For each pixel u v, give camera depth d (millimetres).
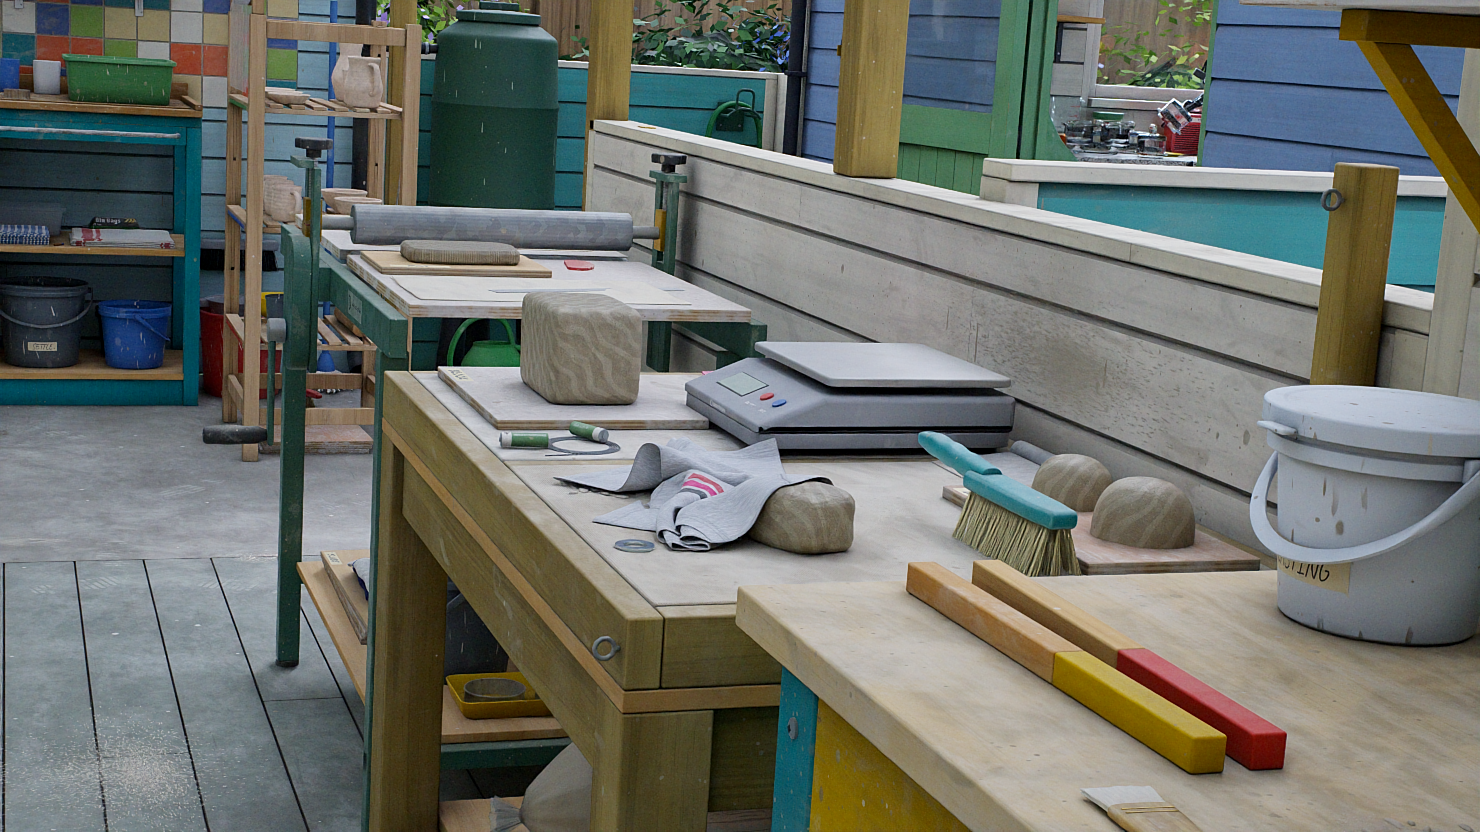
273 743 3575
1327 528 1448
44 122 6176
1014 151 5679
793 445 2206
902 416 2240
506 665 3353
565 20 9614
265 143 6940
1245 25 4669
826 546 1799
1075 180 2602
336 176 7036
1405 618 1440
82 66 6237
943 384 2254
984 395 2280
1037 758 1170
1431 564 1429
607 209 4039
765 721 1654
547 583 1815
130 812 3238
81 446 5803
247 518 5114
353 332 5925
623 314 2365
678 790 1624
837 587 1506
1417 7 1359
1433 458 1403
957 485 2067
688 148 3558
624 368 2371
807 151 7197
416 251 3181
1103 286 2213
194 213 6363
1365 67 4250
